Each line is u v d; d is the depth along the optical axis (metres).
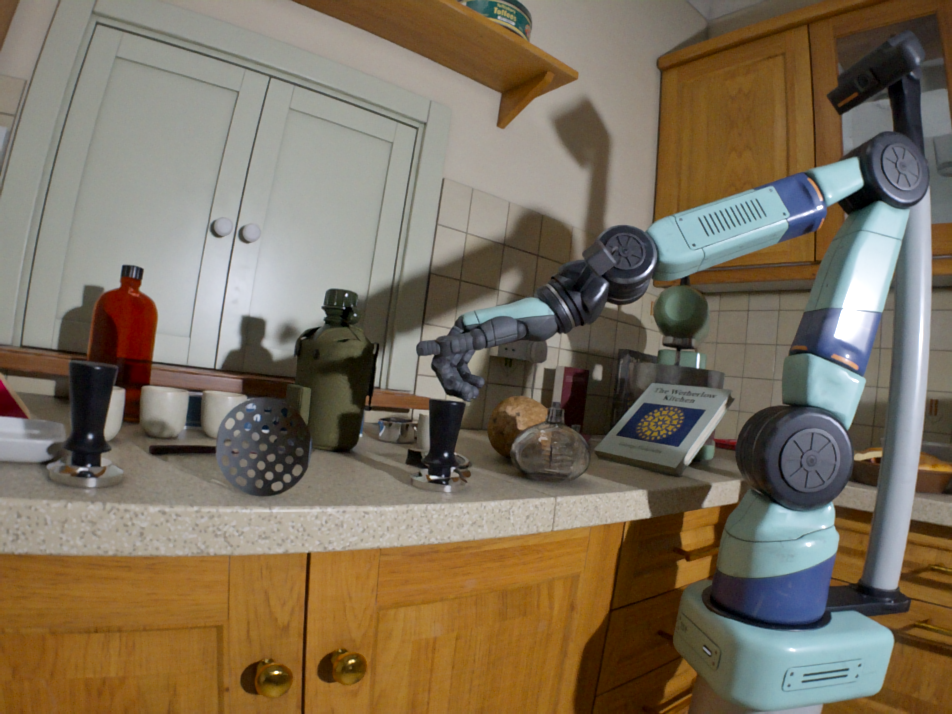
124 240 0.805
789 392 0.615
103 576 0.342
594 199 1.504
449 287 1.209
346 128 1.050
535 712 0.643
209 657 0.400
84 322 0.771
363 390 0.702
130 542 0.326
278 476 0.425
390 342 1.131
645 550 0.768
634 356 1.470
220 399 0.636
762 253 1.366
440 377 0.573
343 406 0.683
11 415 0.482
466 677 0.568
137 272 0.654
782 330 1.604
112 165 0.779
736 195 0.587
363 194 1.086
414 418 1.169
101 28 0.727
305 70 0.957
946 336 1.211
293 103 0.968
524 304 0.578
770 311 1.643
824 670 0.488
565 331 0.597
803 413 0.553
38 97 0.667
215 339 0.911
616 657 0.740
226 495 0.402
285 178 0.980
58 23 0.667
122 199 0.796
